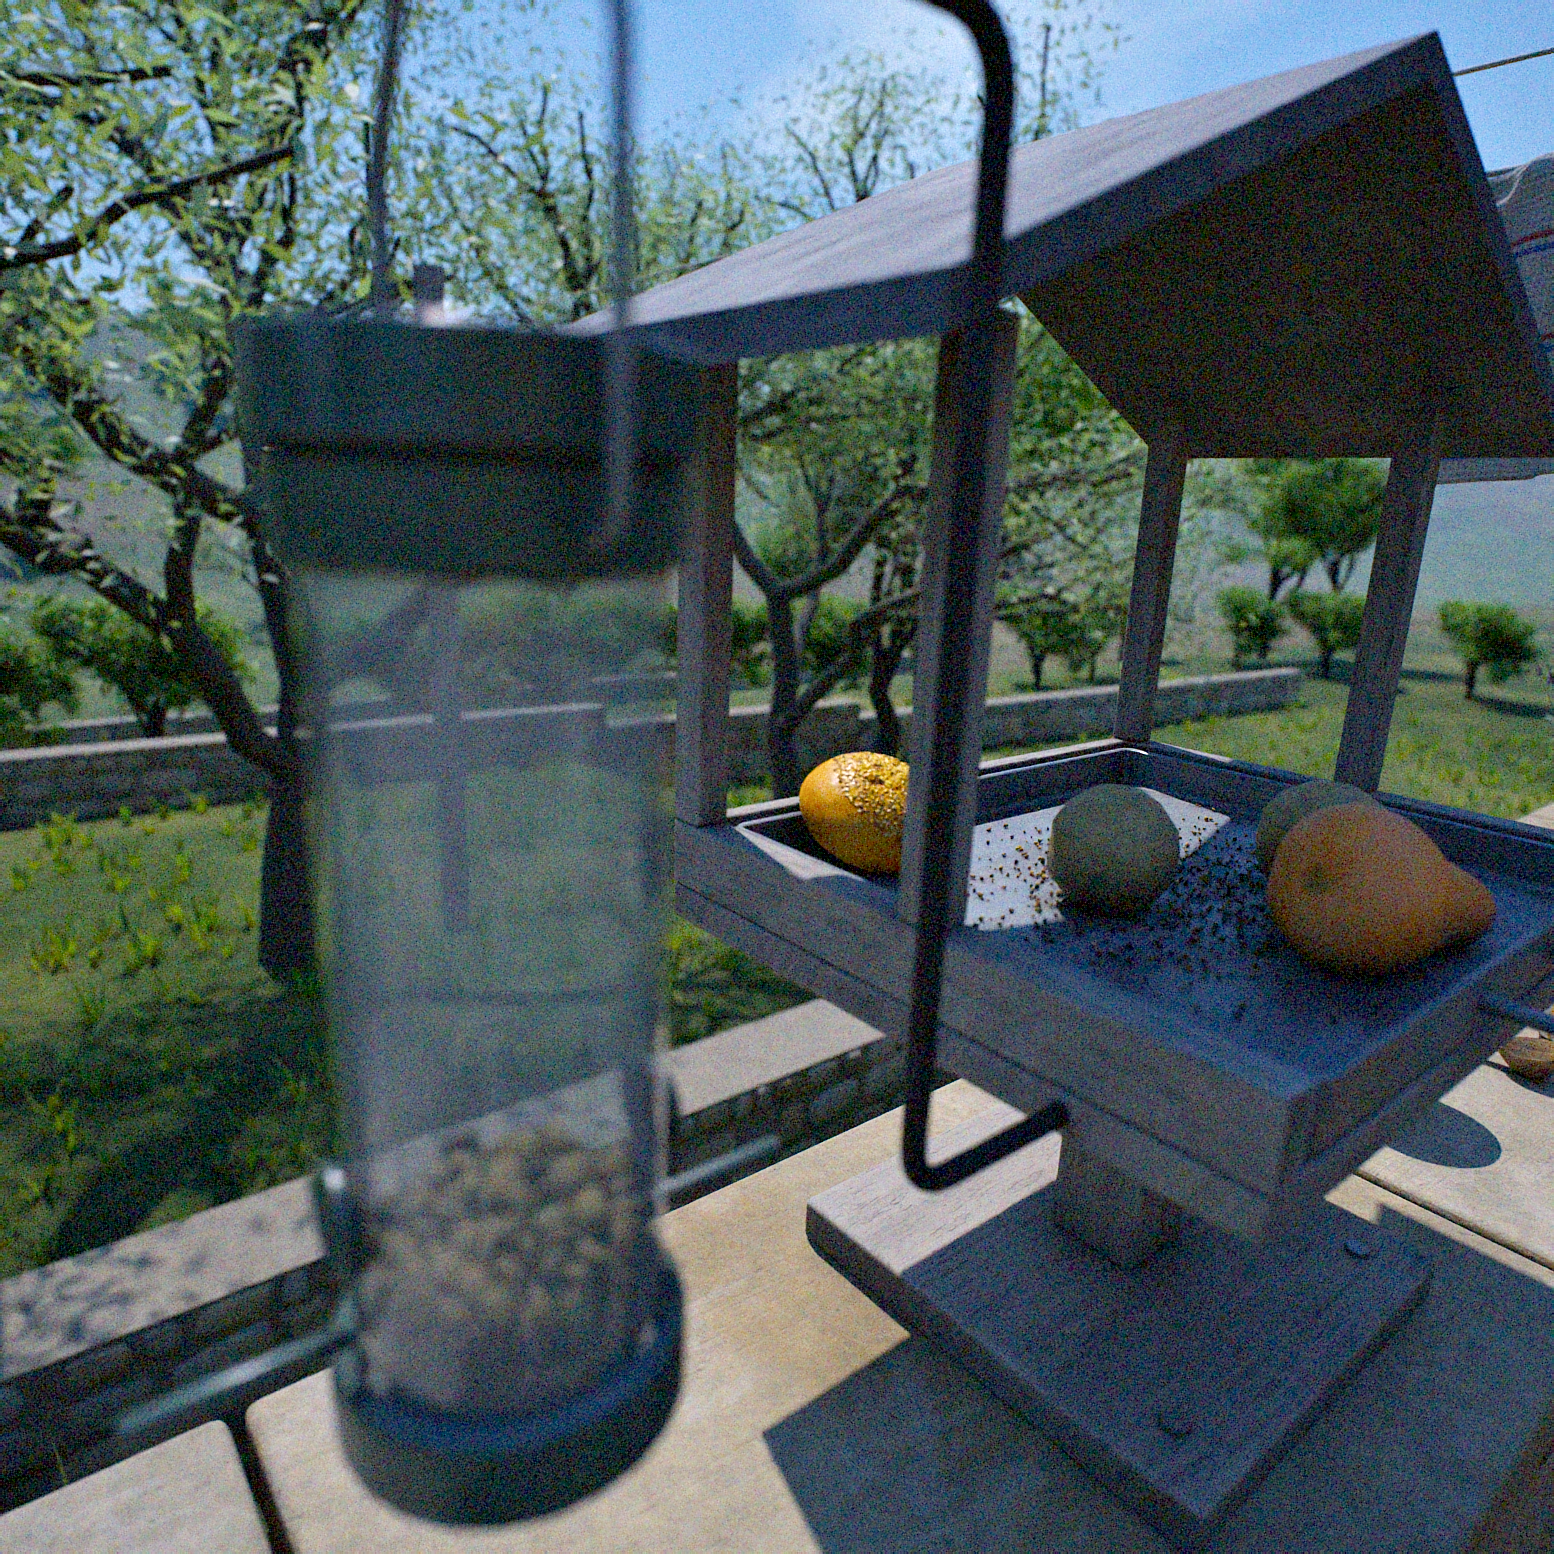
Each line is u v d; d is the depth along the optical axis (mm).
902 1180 598
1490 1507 443
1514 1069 786
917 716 366
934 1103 723
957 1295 512
